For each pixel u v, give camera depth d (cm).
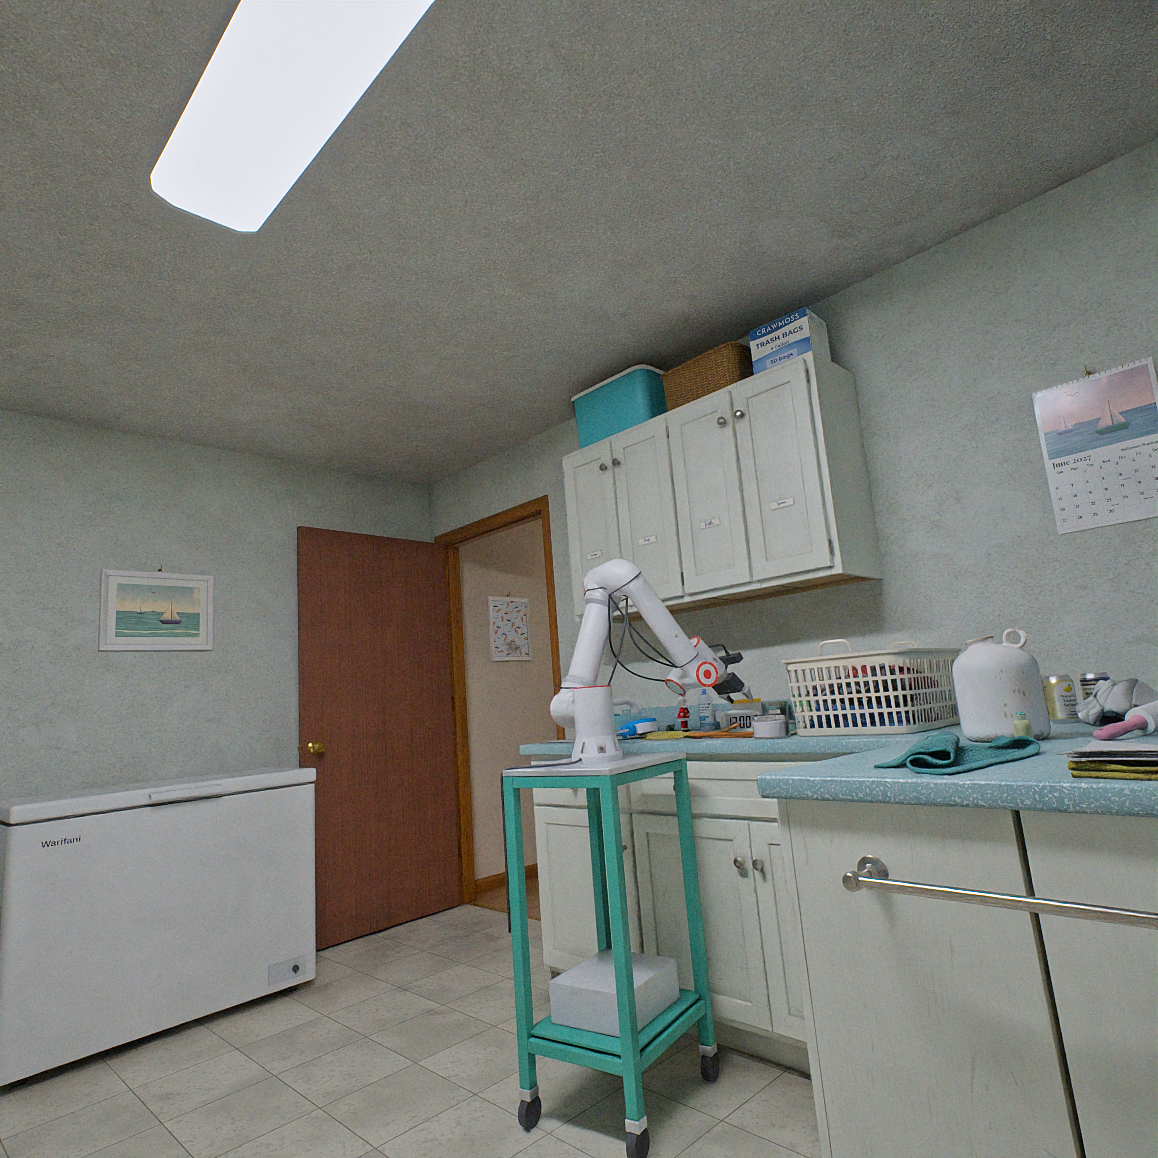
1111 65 179.0
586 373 317.2
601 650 229.9
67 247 213.9
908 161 204.4
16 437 314.3
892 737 183.6
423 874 390.2
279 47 147.8
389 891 374.8
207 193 185.5
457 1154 180.0
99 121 171.9
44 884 244.6
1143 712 143.9
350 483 419.3
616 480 297.3
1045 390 218.6
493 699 462.9
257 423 343.9
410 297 250.1
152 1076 235.5
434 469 426.1
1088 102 189.7
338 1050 241.2
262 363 287.9
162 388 302.9
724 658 248.5
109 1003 251.3
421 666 411.4
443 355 291.9
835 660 203.2
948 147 200.6
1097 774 93.9
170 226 207.8
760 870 207.4
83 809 254.7
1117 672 202.6
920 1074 104.9
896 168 206.7
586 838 256.5
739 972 210.5
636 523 288.3
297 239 216.6
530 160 192.3
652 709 313.0
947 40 167.6
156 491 347.9
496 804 450.6
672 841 230.4
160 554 344.3
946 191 218.3
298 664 363.8
